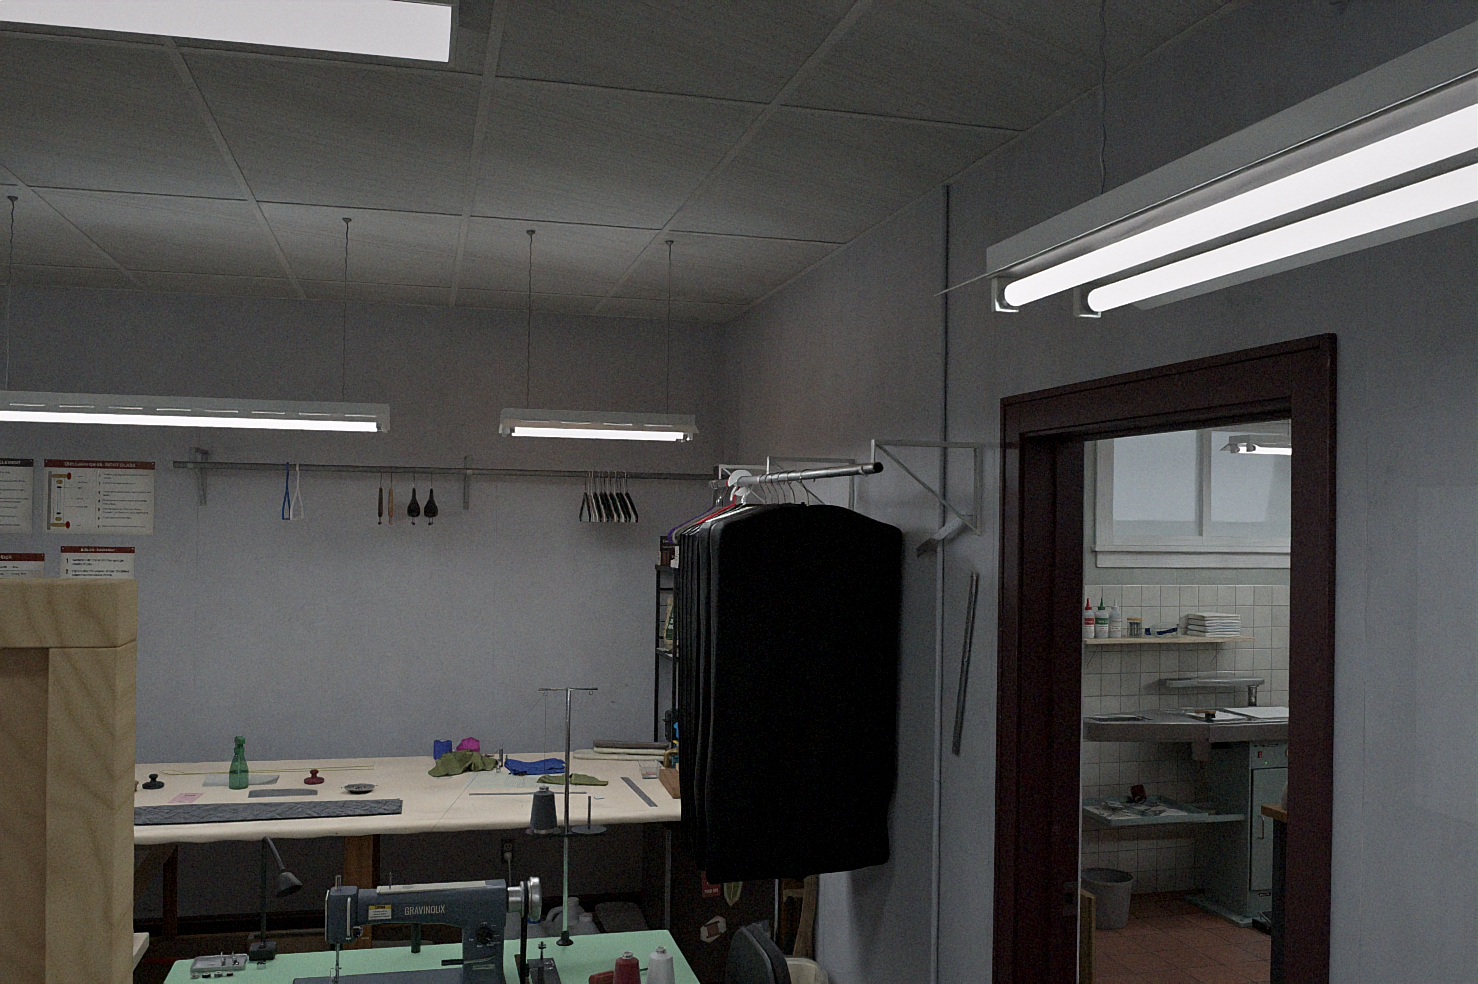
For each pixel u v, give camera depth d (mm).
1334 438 1851
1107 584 6096
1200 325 2190
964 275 3156
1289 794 1920
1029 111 2675
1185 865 6183
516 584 5365
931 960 3224
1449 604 1640
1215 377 2125
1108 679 6084
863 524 3445
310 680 5142
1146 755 6133
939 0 2110
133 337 4985
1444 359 1656
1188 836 6189
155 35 2301
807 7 2150
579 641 5431
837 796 3407
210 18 2027
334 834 3783
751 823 3309
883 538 3456
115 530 4954
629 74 2491
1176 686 6028
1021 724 2811
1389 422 1751
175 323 5026
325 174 3254
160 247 4174
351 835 3796
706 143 2947
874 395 3769
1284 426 6456
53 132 2900
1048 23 2198
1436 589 1662
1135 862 6110
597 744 4952
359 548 5200
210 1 1964
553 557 5407
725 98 2628
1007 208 2929
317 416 3597
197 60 2430
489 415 5345
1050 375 2715
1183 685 6037
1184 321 2237
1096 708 6065
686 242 4013
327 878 5148
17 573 4859
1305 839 1882
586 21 2225
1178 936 5475
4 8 1984
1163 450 6303
